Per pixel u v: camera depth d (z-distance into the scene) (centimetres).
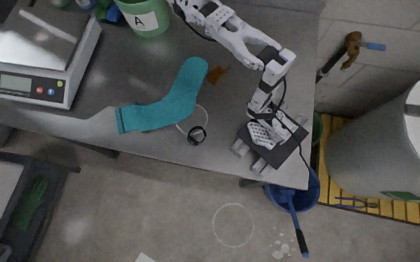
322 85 115.5
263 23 71.4
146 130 60.2
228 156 58.0
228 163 57.4
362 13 71.2
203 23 36.7
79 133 61.4
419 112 72.6
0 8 89.9
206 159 58.0
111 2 76.5
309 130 59.5
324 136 136.2
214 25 34.9
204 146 59.1
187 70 66.3
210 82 64.7
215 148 58.8
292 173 56.1
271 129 49.1
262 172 52.5
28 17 64.9
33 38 62.4
